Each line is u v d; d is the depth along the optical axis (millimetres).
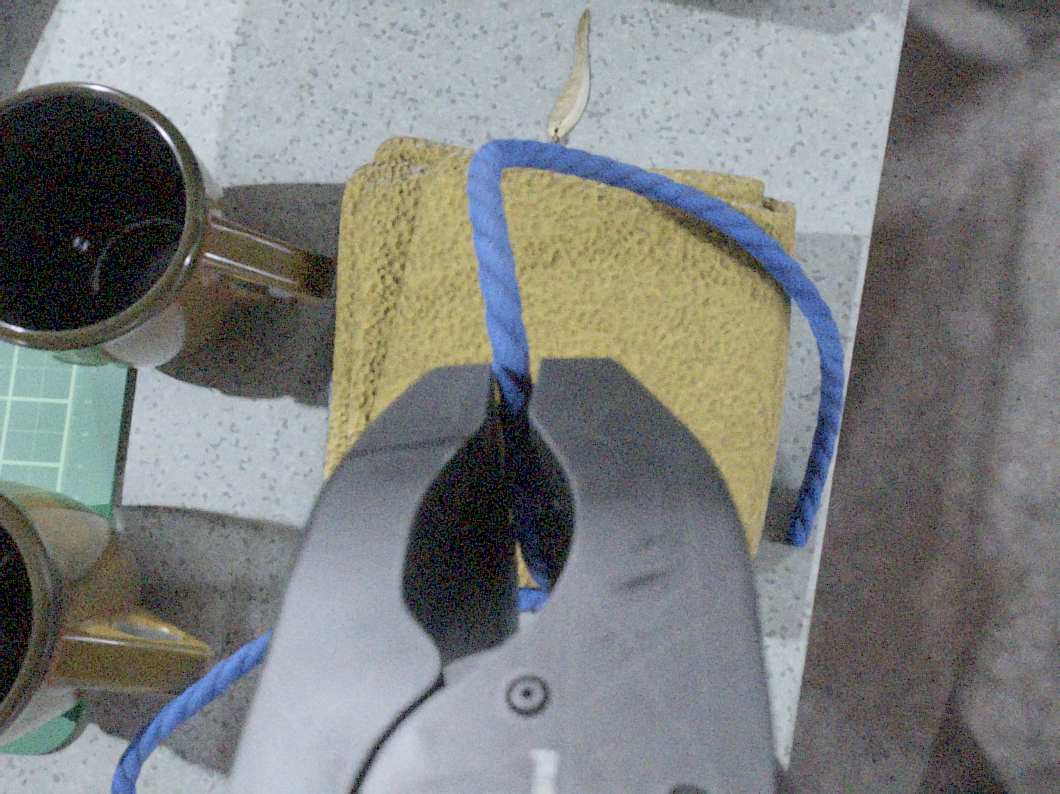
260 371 350
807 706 1158
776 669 316
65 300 338
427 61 362
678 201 271
